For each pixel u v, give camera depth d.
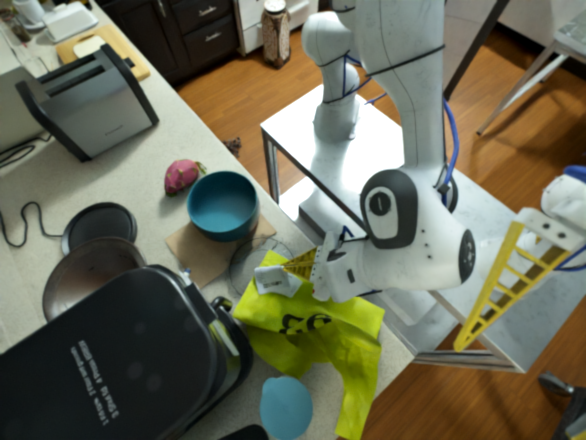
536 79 1.916
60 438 0.285
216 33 2.035
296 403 0.453
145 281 0.348
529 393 1.364
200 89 2.236
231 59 2.372
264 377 0.602
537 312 0.788
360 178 0.975
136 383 0.303
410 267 0.373
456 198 0.445
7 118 0.805
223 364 0.327
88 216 0.748
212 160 0.834
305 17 2.396
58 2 1.123
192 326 0.326
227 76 2.290
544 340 0.758
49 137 0.858
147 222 0.756
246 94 2.205
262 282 0.639
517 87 1.655
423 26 0.339
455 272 0.342
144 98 0.798
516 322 0.778
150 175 0.817
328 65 0.782
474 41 1.749
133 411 0.293
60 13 1.035
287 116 1.095
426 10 0.334
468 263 0.352
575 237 0.196
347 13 0.611
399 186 0.365
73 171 0.827
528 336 0.763
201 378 0.304
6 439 0.285
